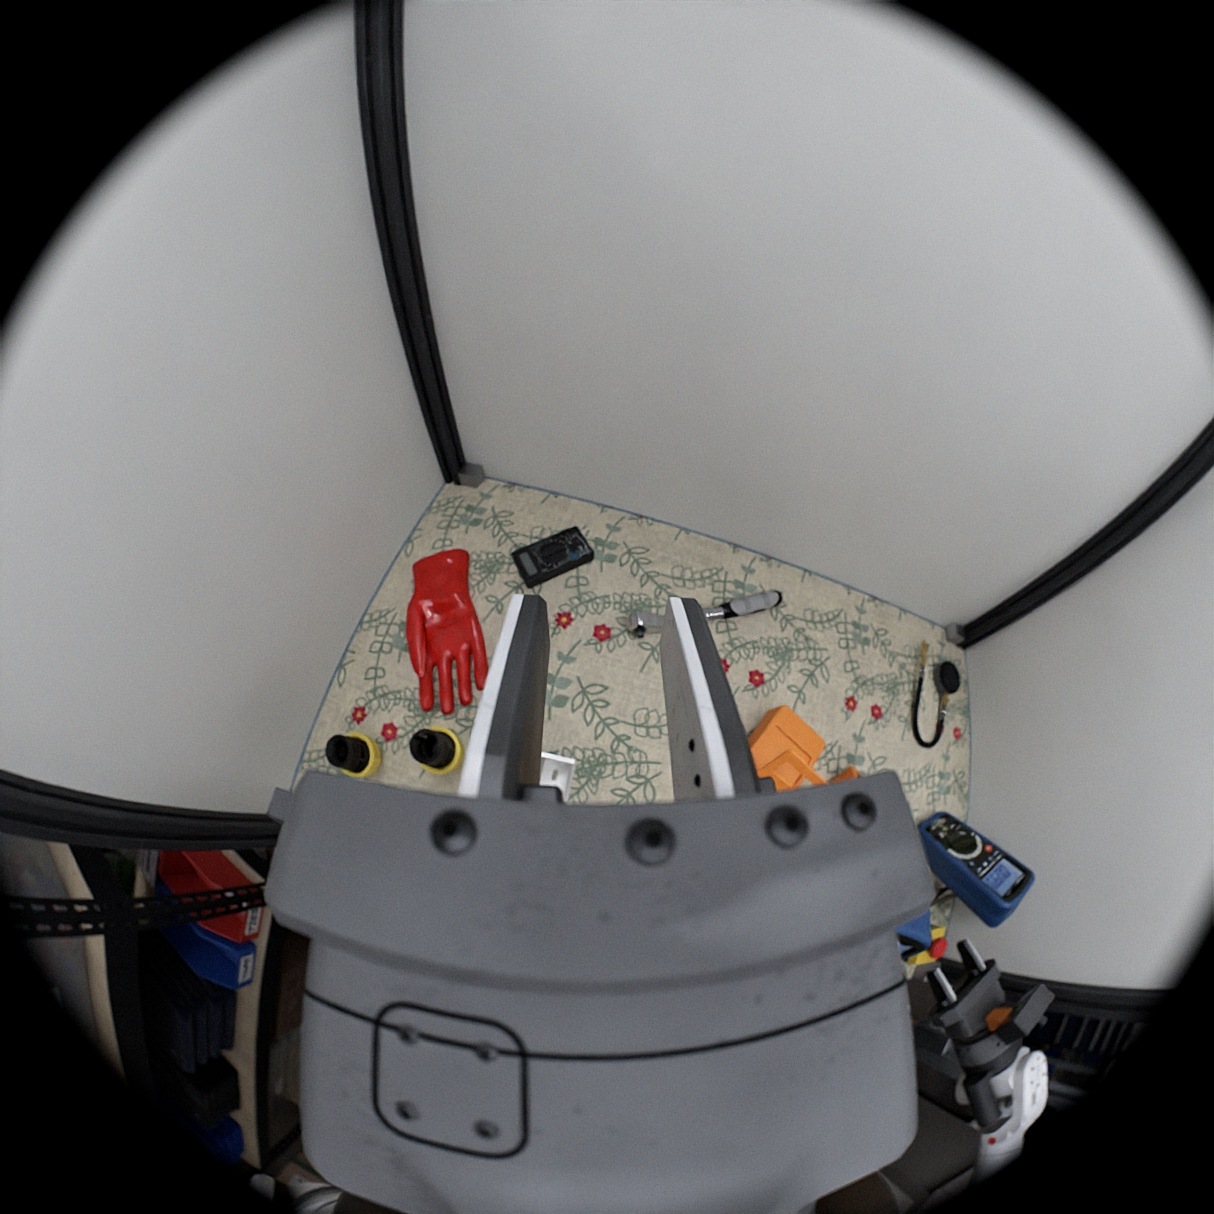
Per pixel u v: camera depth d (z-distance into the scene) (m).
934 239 0.160
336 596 0.499
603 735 0.539
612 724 0.547
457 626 0.559
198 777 0.253
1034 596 0.443
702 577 0.669
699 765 0.067
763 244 0.254
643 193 0.234
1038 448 0.274
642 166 0.204
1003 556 0.453
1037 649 0.438
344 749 0.437
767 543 0.678
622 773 0.517
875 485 0.477
